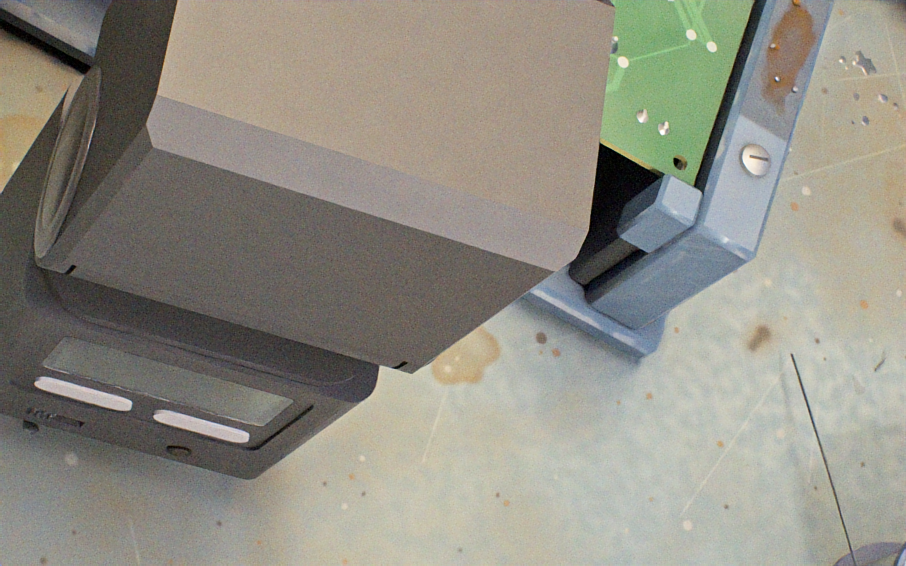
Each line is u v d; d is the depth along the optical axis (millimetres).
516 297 322
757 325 501
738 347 497
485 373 469
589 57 319
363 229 307
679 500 479
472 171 305
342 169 299
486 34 313
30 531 419
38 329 362
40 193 365
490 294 322
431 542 452
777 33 452
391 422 457
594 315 472
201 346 362
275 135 295
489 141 308
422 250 311
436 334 339
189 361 365
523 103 312
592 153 314
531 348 476
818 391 502
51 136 371
